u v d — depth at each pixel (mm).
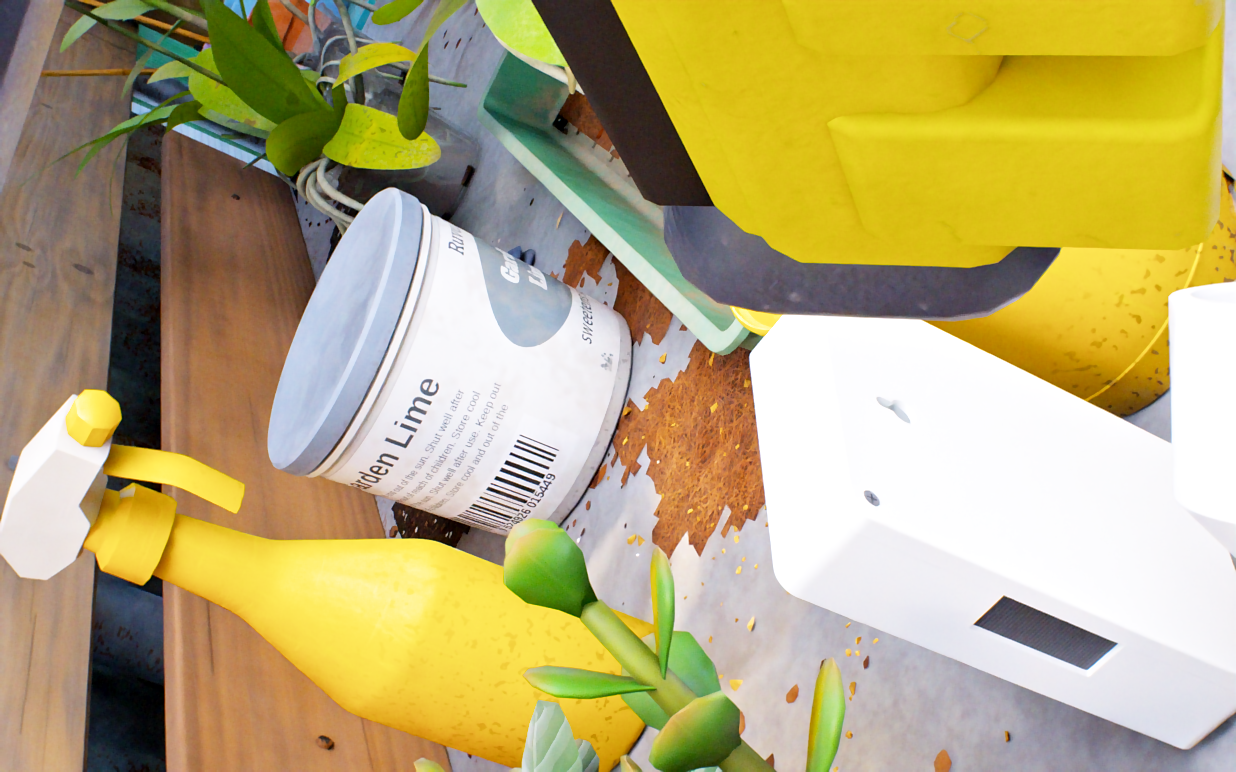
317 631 664
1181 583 425
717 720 332
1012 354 482
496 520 858
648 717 366
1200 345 331
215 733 778
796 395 412
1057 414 448
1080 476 433
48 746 753
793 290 61
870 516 373
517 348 823
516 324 827
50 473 615
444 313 807
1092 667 410
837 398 396
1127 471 448
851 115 51
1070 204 52
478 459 826
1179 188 50
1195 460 336
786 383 419
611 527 808
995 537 393
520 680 678
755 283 61
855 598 389
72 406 608
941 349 437
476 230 1194
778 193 56
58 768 742
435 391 806
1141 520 435
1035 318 471
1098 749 467
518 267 854
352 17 1988
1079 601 395
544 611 684
